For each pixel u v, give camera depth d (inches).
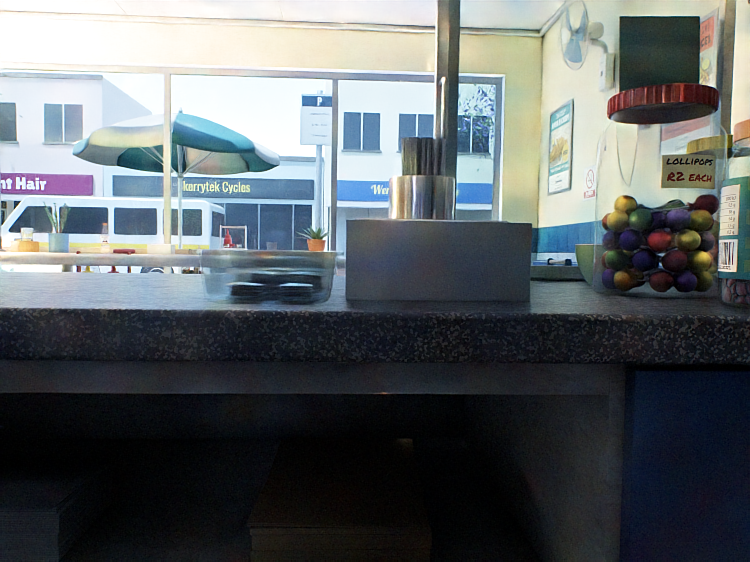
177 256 85.76
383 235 22.47
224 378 19.12
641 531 19.23
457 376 19.52
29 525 25.39
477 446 39.07
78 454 38.81
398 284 22.59
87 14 185.22
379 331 18.16
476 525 29.58
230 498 32.33
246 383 19.17
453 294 22.72
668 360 18.71
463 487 34.36
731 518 19.37
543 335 18.44
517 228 22.73
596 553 20.67
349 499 27.28
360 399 43.02
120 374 18.94
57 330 17.66
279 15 184.09
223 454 39.25
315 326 18.05
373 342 18.17
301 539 24.71
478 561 26.13
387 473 30.68
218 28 189.29
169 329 17.83
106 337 17.74
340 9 179.18
